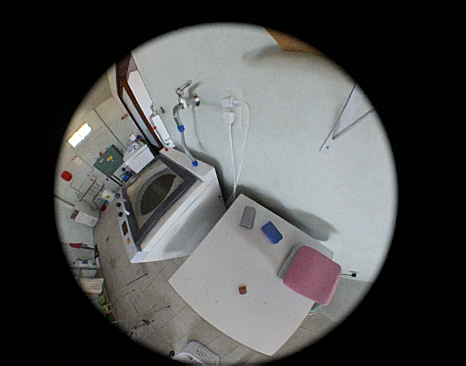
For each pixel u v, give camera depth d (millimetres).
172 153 561
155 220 326
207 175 420
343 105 57
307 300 174
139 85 774
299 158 209
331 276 139
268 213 396
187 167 452
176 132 531
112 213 1546
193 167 445
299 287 161
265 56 68
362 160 81
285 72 79
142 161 1239
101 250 1020
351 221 169
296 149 198
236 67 111
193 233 609
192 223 530
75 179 816
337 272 137
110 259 942
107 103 780
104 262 884
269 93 133
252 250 327
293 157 221
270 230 310
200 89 204
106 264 870
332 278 134
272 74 95
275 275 262
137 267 928
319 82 58
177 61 125
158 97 318
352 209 152
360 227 143
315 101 89
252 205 425
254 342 114
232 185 619
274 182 349
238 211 418
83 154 850
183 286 267
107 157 1327
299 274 186
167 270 935
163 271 925
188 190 411
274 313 178
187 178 418
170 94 271
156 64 138
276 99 136
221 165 517
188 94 239
